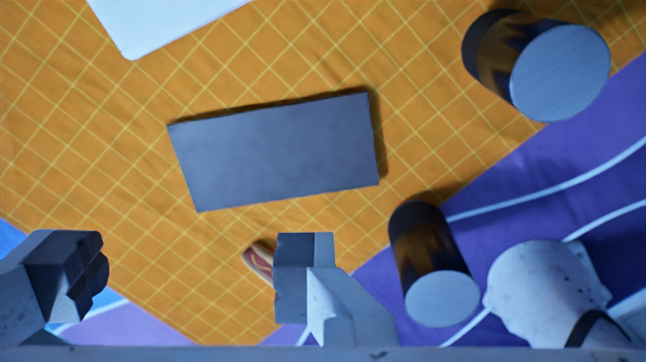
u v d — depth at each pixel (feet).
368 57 1.867
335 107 1.904
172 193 2.157
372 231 2.273
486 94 1.947
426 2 1.770
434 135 2.033
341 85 1.921
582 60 1.288
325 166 2.033
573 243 2.296
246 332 2.588
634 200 2.208
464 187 2.163
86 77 1.893
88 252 0.358
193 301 2.475
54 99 1.936
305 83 1.915
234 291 2.445
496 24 1.543
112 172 2.101
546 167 2.118
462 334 2.619
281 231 2.266
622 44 1.855
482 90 1.938
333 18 1.794
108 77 1.894
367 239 2.295
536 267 2.185
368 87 1.926
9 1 1.753
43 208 2.187
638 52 1.871
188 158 2.007
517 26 1.408
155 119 1.982
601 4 1.782
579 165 2.115
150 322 2.547
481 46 1.569
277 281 0.330
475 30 1.669
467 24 1.810
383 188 2.157
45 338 6.425
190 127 1.938
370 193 2.169
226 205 2.122
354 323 0.266
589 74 1.308
